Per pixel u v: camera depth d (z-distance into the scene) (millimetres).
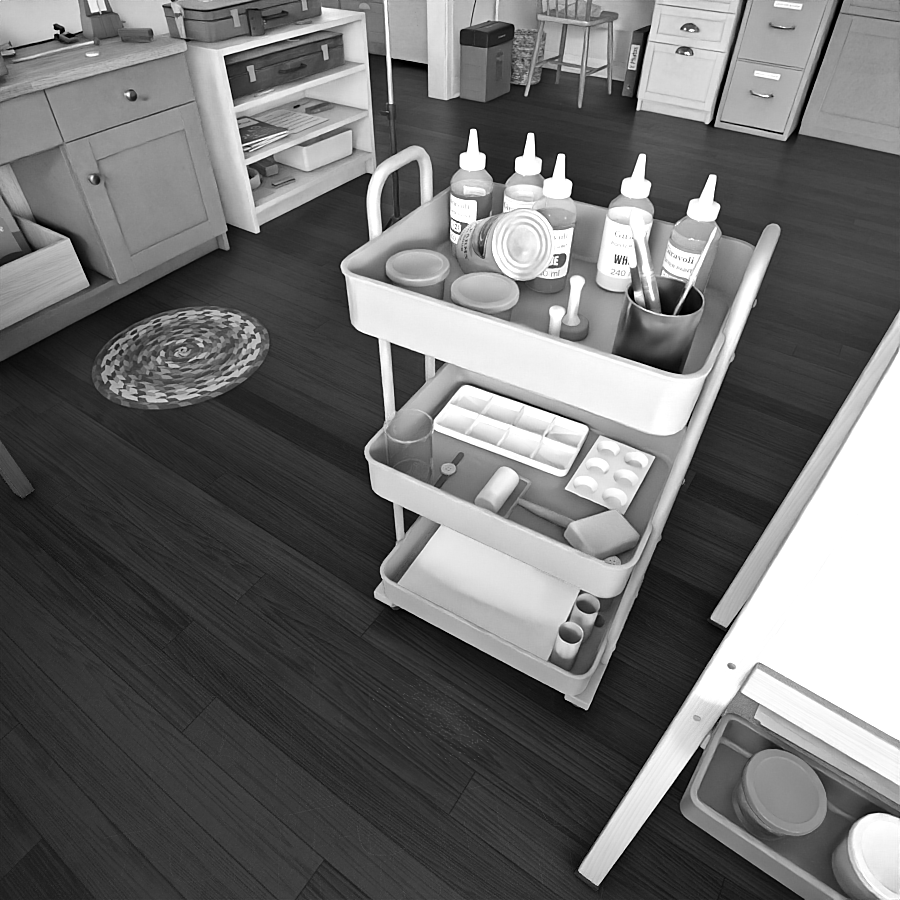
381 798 1021
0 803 1006
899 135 3100
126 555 1371
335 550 1382
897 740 545
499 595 1171
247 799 1019
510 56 3778
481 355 661
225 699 1140
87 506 1472
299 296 2146
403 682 1165
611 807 1010
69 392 1778
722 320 754
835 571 522
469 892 926
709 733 670
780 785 569
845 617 532
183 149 2053
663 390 571
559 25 4173
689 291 595
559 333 659
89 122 1762
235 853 962
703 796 620
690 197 2751
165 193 2065
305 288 2184
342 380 1813
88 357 1899
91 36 1906
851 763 634
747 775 575
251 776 1045
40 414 1710
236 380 1806
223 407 1729
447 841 976
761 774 577
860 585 513
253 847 968
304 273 2260
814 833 593
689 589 1308
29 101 1611
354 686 1160
